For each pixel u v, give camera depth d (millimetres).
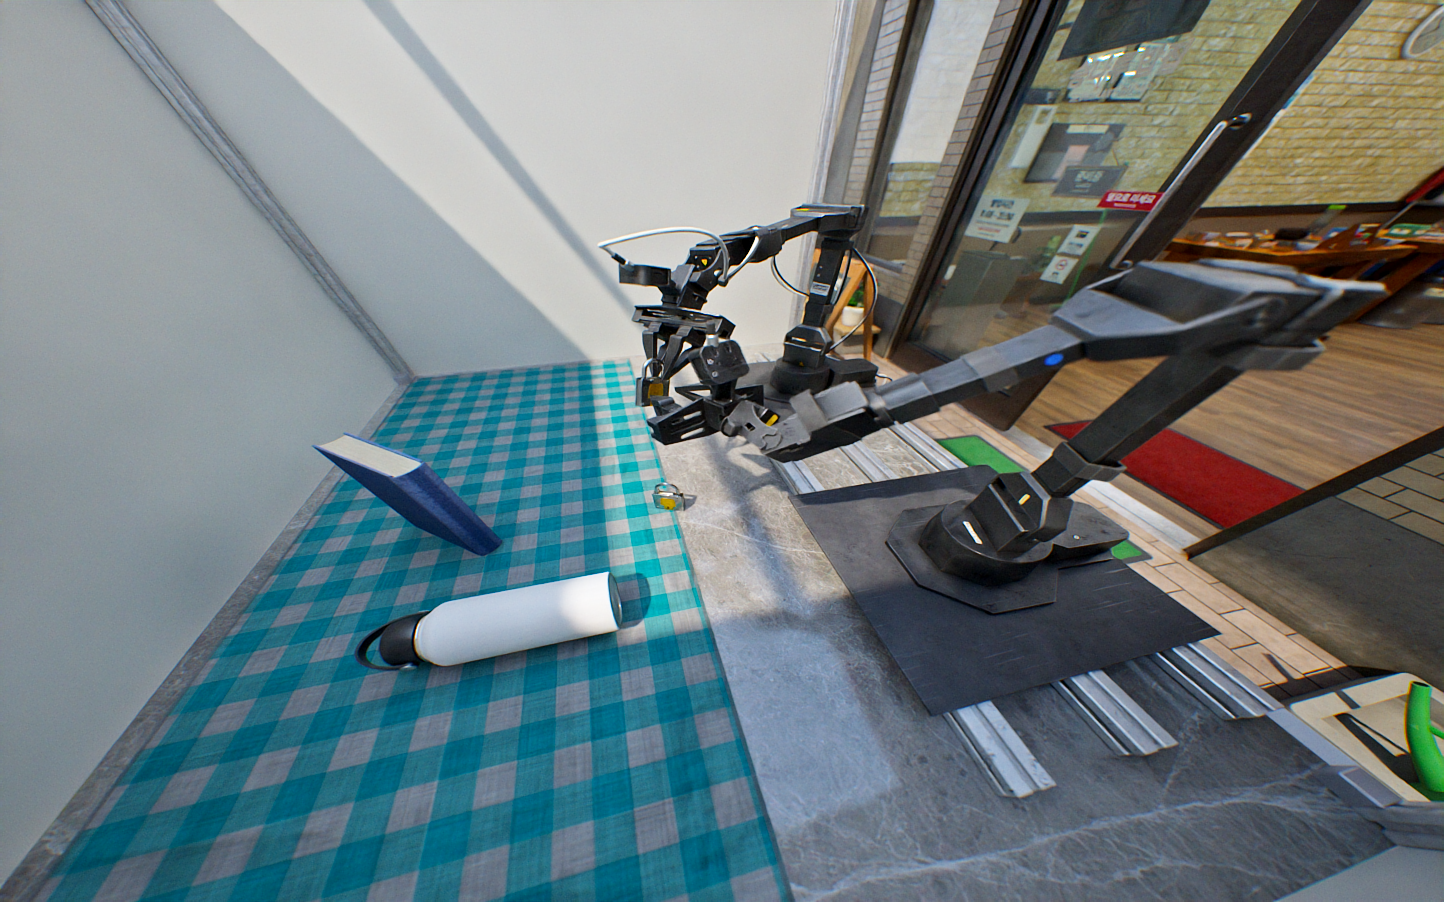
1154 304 263
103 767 395
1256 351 238
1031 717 426
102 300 492
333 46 649
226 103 671
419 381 1098
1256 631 1134
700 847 345
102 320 487
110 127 549
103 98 549
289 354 751
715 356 373
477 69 703
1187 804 367
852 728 418
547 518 669
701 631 505
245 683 457
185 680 461
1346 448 1851
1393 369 2547
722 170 903
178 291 583
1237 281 228
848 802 370
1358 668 1038
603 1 674
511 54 698
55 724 377
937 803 369
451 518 522
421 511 521
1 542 372
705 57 754
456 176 810
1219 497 1581
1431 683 939
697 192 926
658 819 360
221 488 574
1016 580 507
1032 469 1738
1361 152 3149
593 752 402
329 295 901
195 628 502
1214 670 436
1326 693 930
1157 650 443
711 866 336
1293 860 337
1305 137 2965
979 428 2009
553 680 458
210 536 545
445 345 1079
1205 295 234
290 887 328
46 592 391
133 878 332
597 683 455
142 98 601
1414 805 341
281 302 763
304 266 847
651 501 701
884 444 841
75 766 382
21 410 405
